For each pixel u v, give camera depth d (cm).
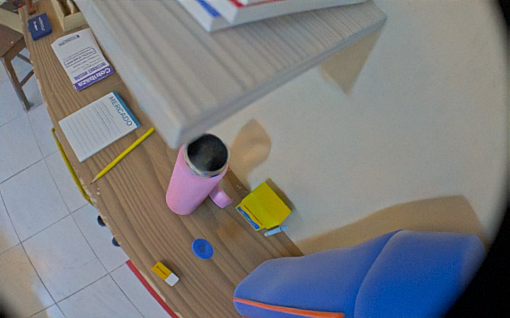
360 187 30.8
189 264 41.3
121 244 39.8
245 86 9.2
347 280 18.7
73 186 110.5
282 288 27.0
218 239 45.4
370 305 14.1
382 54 22.0
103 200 43.0
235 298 37.4
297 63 11.0
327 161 33.6
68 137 46.4
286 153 39.3
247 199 43.6
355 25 15.3
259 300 30.5
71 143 46.0
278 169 42.5
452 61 16.3
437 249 13.3
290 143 37.7
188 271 40.5
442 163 20.4
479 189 16.9
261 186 42.7
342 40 13.7
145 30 9.4
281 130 38.0
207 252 39.1
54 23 61.8
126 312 86.0
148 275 38.1
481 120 15.4
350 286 17.6
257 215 43.9
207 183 30.9
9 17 95.1
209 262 42.5
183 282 39.1
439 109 19.1
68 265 89.3
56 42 57.6
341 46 14.7
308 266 28.2
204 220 46.7
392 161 25.6
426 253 13.9
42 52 55.6
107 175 45.8
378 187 28.4
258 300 30.8
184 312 35.9
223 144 32.3
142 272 38.1
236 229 47.3
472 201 17.8
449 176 19.9
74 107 50.9
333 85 28.2
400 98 22.3
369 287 15.4
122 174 46.9
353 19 15.7
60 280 83.8
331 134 31.3
